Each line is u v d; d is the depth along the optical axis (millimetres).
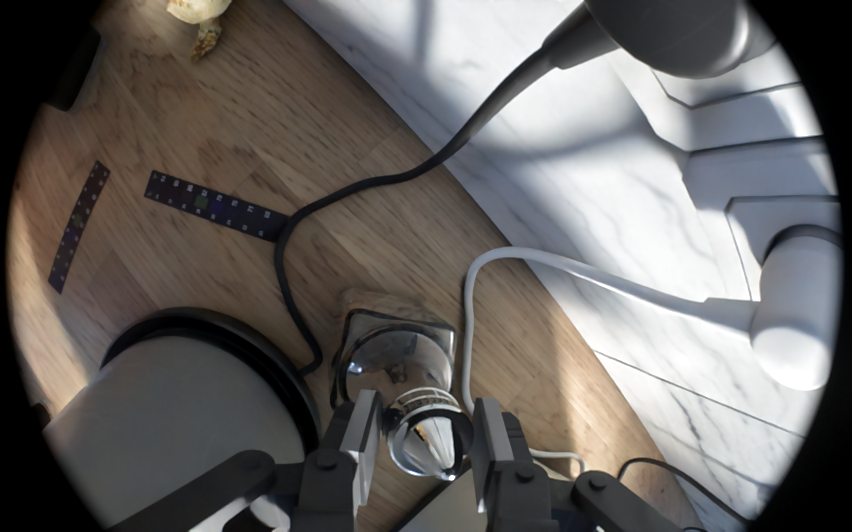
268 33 213
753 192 65
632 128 99
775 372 60
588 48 57
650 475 357
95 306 194
